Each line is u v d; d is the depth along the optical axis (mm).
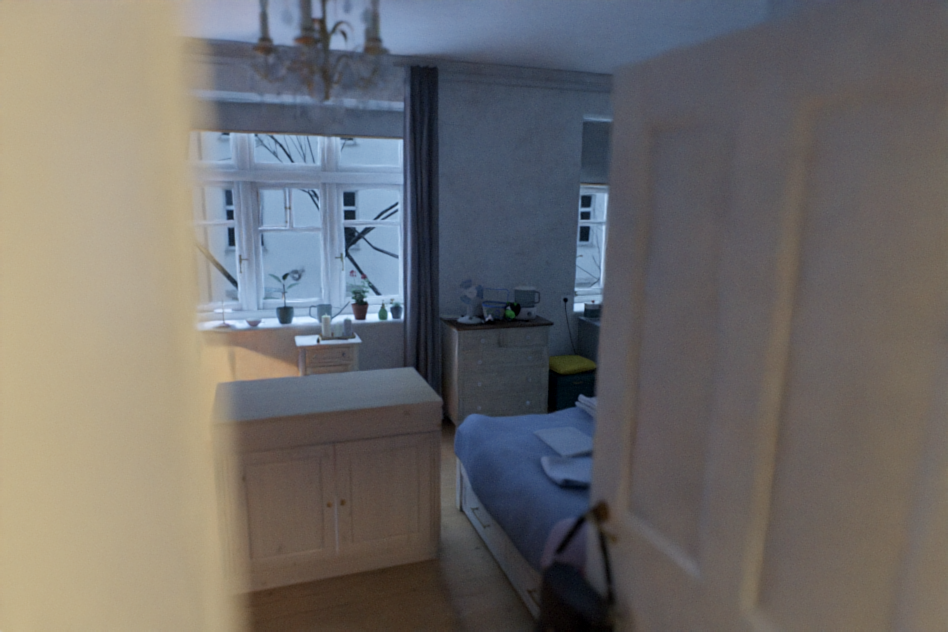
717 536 1184
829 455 957
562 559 2261
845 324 919
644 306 1362
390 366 4932
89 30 145
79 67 134
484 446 3169
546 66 4629
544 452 3062
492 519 3107
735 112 1084
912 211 820
